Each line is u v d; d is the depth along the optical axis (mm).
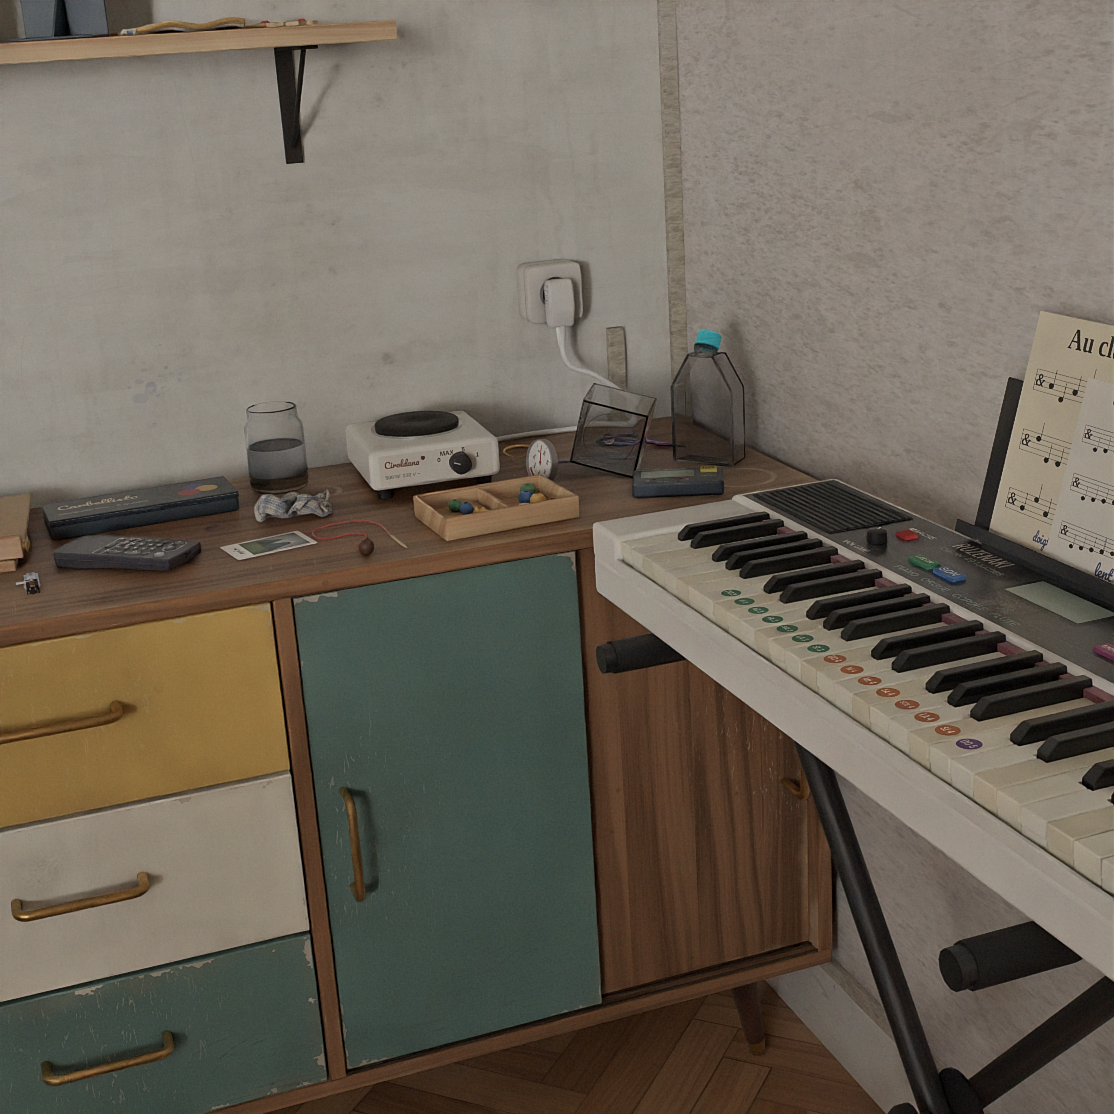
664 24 1992
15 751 1531
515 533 1668
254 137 1872
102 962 1619
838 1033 1988
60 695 1531
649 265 2082
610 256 2061
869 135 1620
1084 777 950
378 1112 1959
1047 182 1367
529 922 1786
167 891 1622
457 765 1702
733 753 1837
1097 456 1241
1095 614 1187
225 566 1621
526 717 1715
